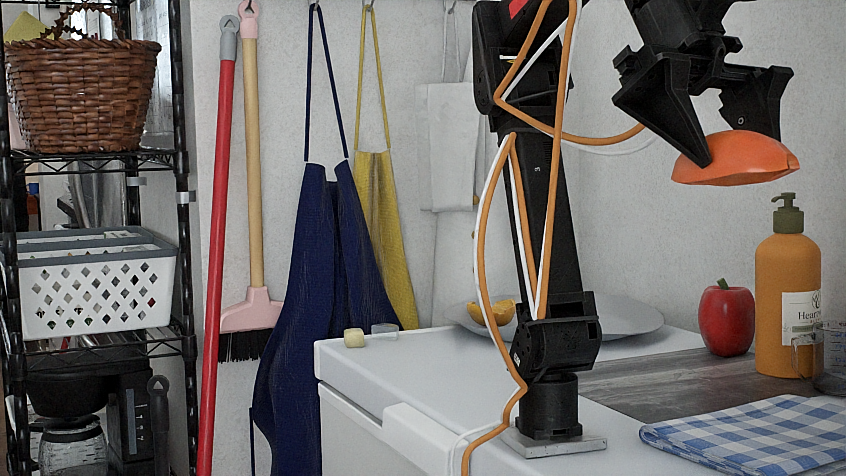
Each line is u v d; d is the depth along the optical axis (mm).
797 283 1280
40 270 1645
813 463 952
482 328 1514
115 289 1703
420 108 1802
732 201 1571
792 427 1064
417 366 1405
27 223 5629
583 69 1916
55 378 1715
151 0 1921
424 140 1809
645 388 1268
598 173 1894
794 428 1060
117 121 1623
